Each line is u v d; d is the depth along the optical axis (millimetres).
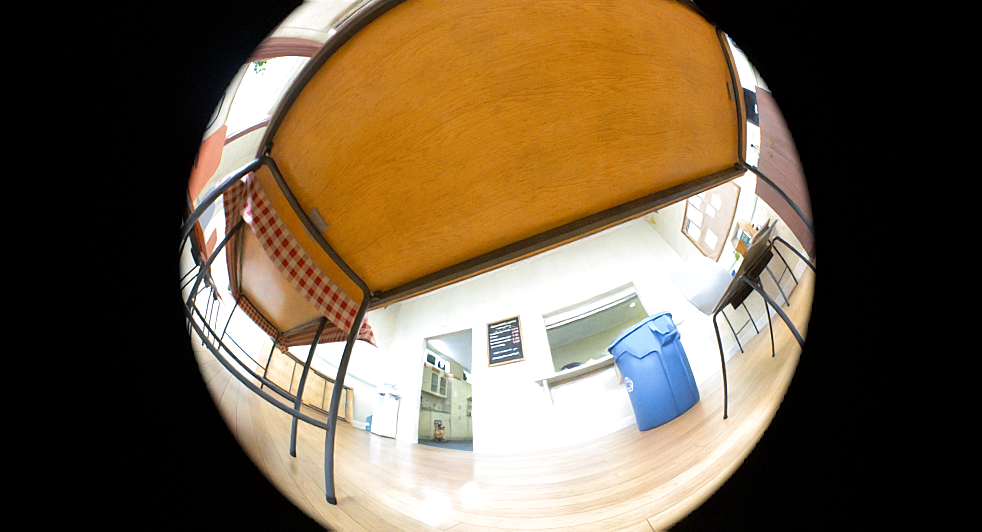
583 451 899
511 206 420
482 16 154
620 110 274
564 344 6144
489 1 127
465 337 5384
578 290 2939
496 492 382
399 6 100
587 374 1972
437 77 236
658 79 200
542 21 160
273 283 535
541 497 293
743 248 738
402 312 4290
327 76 164
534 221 447
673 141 296
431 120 290
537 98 274
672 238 2480
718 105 164
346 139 277
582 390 1876
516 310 3164
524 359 2481
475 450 1689
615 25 133
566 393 1933
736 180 769
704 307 468
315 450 259
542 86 258
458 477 579
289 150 239
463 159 347
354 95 220
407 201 392
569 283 3106
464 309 3626
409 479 416
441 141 319
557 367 5663
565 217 443
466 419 4894
